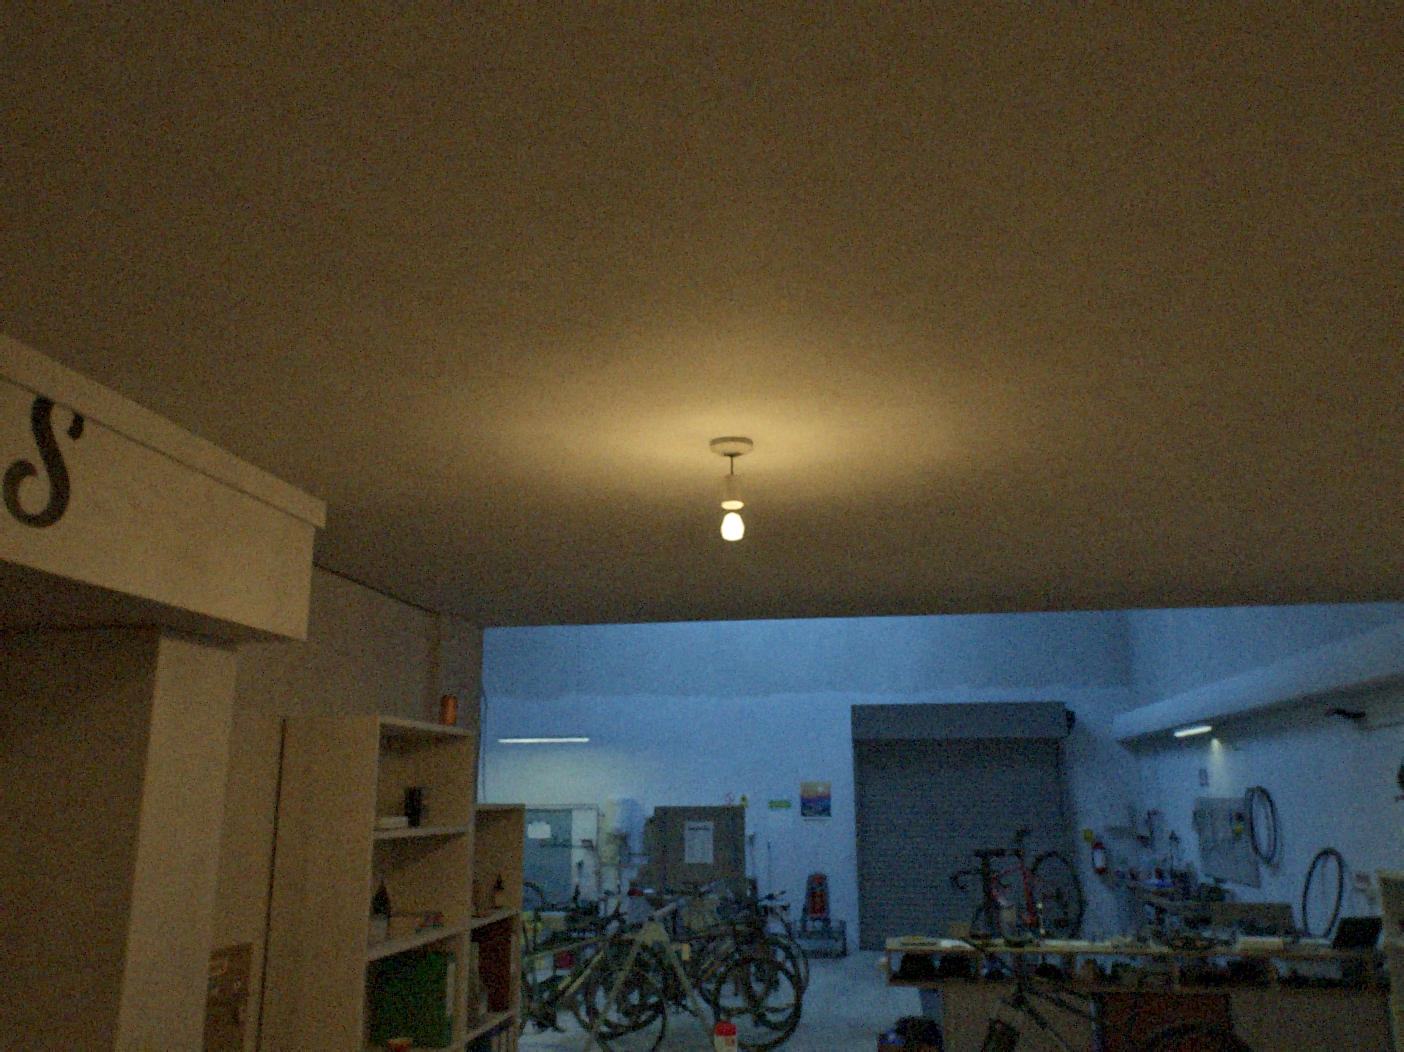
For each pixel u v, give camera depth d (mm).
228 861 2956
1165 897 11381
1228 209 1406
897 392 2036
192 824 2491
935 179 1333
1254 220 1433
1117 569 3645
